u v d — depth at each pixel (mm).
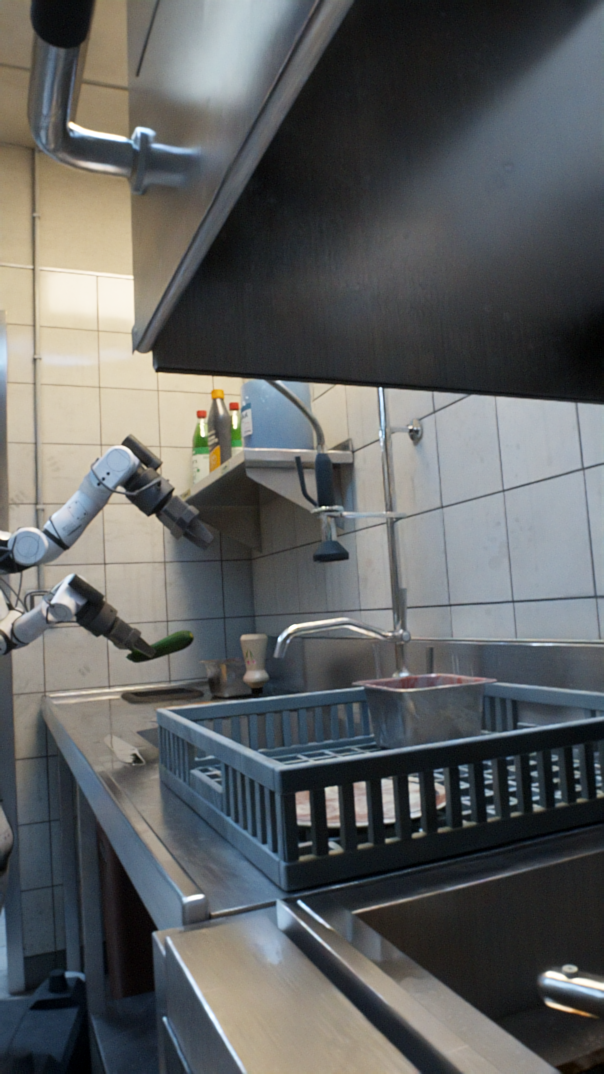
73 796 2310
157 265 493
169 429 2572
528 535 1270
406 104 698
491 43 752
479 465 1396
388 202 676
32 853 2243
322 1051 350
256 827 671
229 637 2567
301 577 2210
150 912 671
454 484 1472
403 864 633
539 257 740
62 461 2418
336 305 641
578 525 1160
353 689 1167
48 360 2438
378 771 634
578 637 1163
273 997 405
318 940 459
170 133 455
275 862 610
